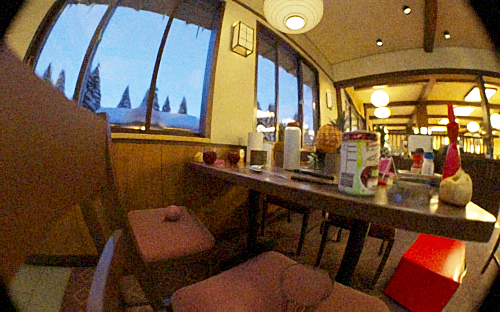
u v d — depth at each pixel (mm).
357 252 430
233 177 449
